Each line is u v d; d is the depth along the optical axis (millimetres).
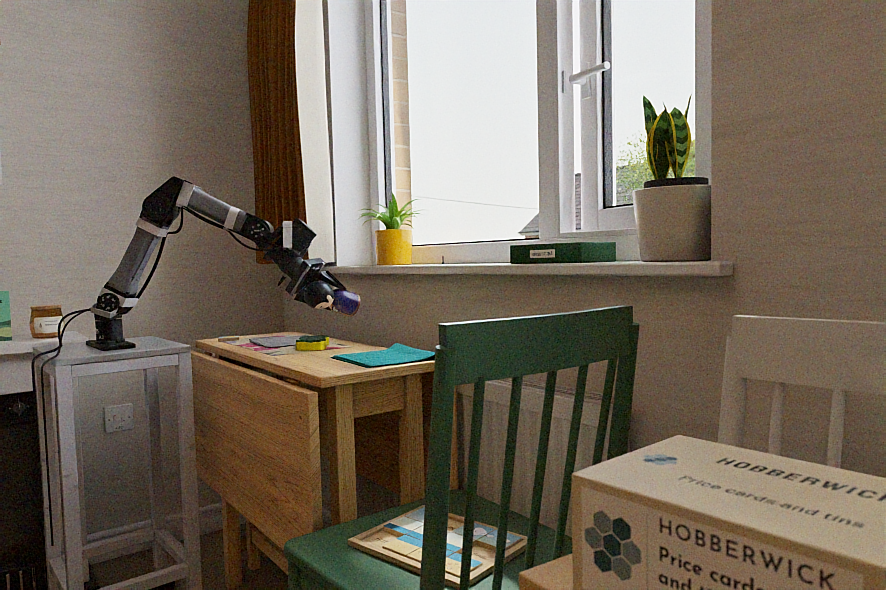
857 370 704
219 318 2322
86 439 2081
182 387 1597
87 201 2060
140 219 1592
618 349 984
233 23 2316
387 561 1080
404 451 1401
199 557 1637
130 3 2114
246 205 2367
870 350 693
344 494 1297
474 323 806
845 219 888
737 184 1007
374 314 1921
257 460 1444
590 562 563
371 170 2138
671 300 1113
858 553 409
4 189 1928
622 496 533
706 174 1210
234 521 1900
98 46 2063
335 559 1092
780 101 948
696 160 1229
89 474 2089
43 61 1976
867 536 433
